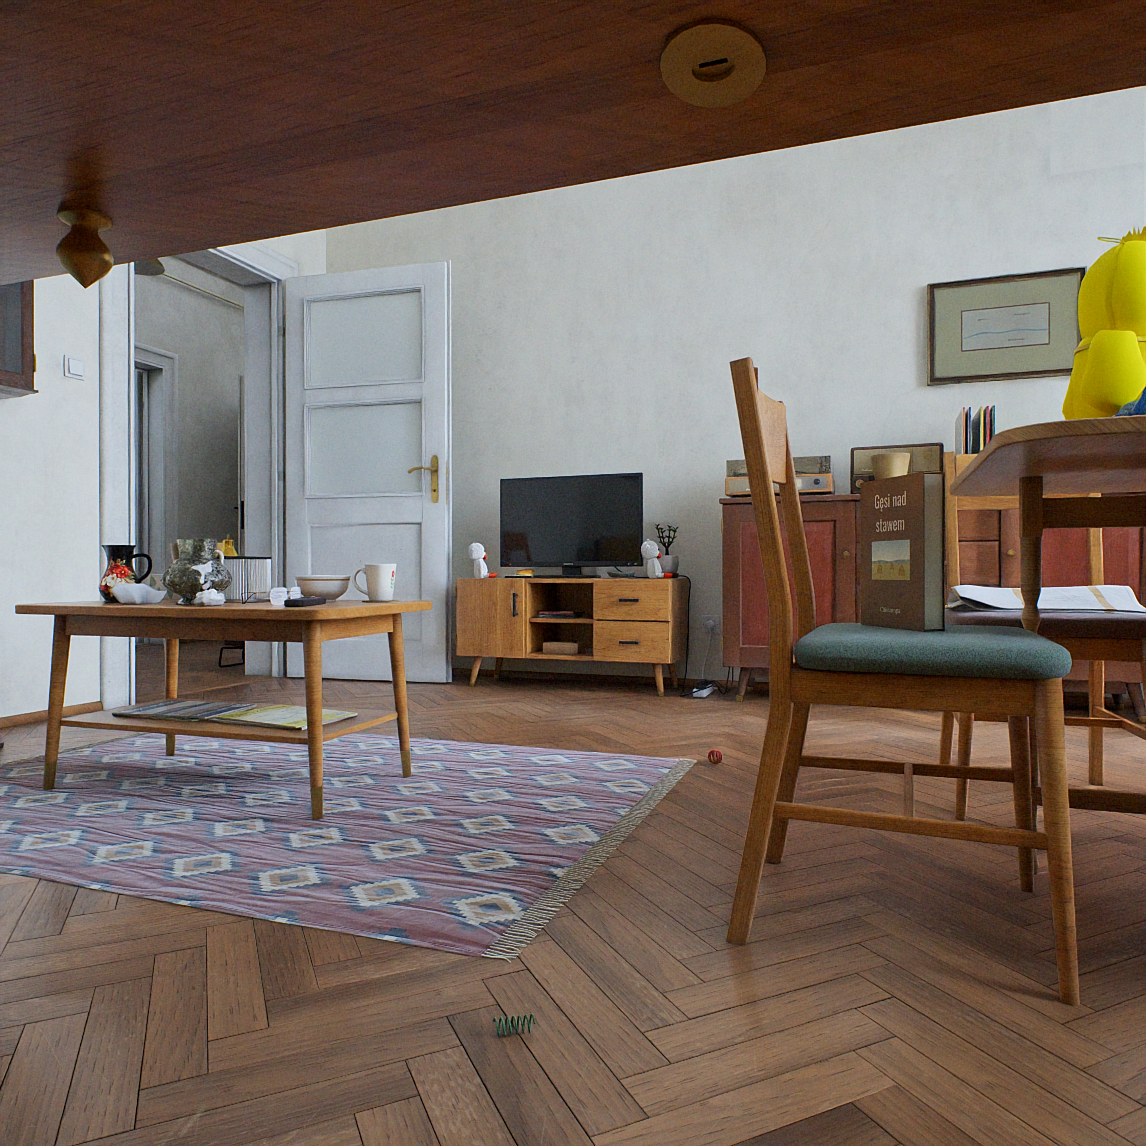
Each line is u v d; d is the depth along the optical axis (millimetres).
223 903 1349
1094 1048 945
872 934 1241
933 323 3505
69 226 392
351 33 252
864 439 3624
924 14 243
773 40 255
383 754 2432
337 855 1572
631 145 318
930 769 1445
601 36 253
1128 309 1198
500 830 1720
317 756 1796
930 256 3529
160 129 306
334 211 376
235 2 238
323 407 4146
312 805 1792
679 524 3913
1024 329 3389
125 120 300
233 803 1924
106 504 3257
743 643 3380
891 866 1525
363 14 243
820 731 2798
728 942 1213
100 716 2093
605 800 1944
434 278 3978
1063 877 1047
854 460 3397
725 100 285
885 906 1344
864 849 1618
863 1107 842
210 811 1860
